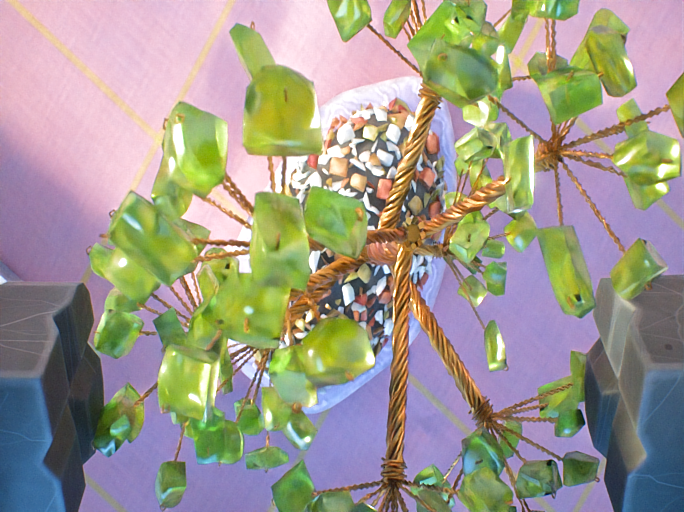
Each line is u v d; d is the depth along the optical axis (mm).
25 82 196
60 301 93
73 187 198
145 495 203
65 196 198
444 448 204
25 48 196
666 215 201
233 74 197
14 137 197
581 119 199
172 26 196
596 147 200
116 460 203
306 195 184
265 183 199
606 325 97
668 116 199
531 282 201
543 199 200
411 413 203
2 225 199
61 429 93
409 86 190
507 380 203
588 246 201
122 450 203
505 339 202
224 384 128
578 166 200
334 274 122
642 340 87
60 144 198
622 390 91
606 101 199
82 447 100
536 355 203
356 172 182
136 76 197
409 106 190
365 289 183
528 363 203
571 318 202
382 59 197
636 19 198
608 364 100
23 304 93
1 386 84
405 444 204
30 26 196
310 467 204
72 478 93
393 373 95
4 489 90
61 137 197
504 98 198
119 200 199
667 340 87
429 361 202
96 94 197
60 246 199
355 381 194
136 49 196
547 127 199
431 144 186
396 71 198
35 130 197
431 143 186
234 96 197
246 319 68
